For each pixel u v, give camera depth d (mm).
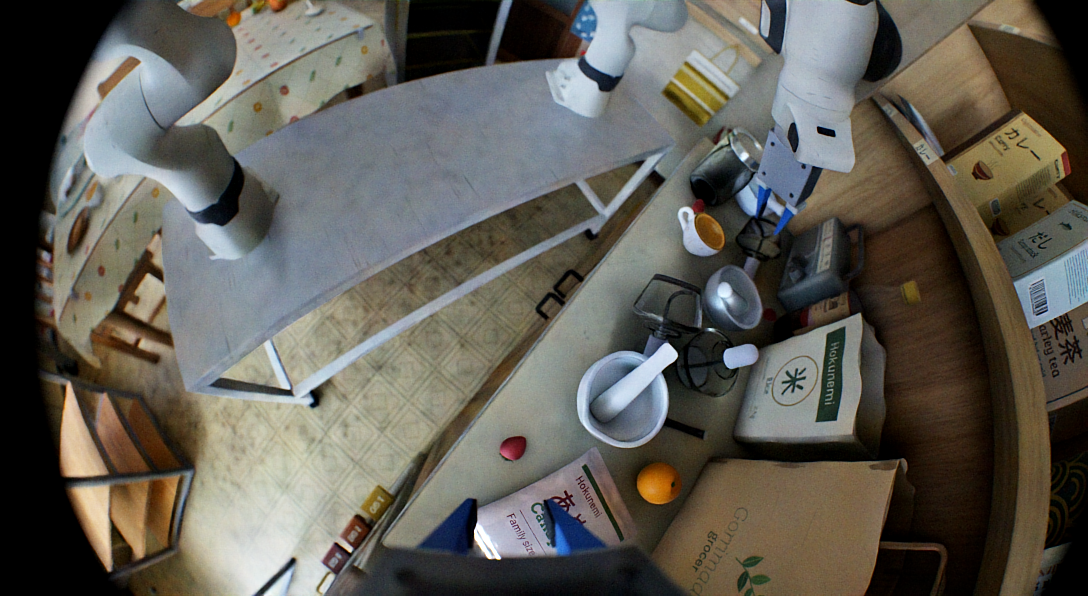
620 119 830
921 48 464
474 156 600
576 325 362
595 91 708
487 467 277
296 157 439
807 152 229
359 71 642
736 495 285
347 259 443
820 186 535
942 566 61
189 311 277
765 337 494
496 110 664
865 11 113
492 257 1256
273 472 667
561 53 1459
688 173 550
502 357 1149
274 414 737
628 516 294
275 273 379
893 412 279
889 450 252
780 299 530
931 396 234
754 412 389
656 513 324
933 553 112
